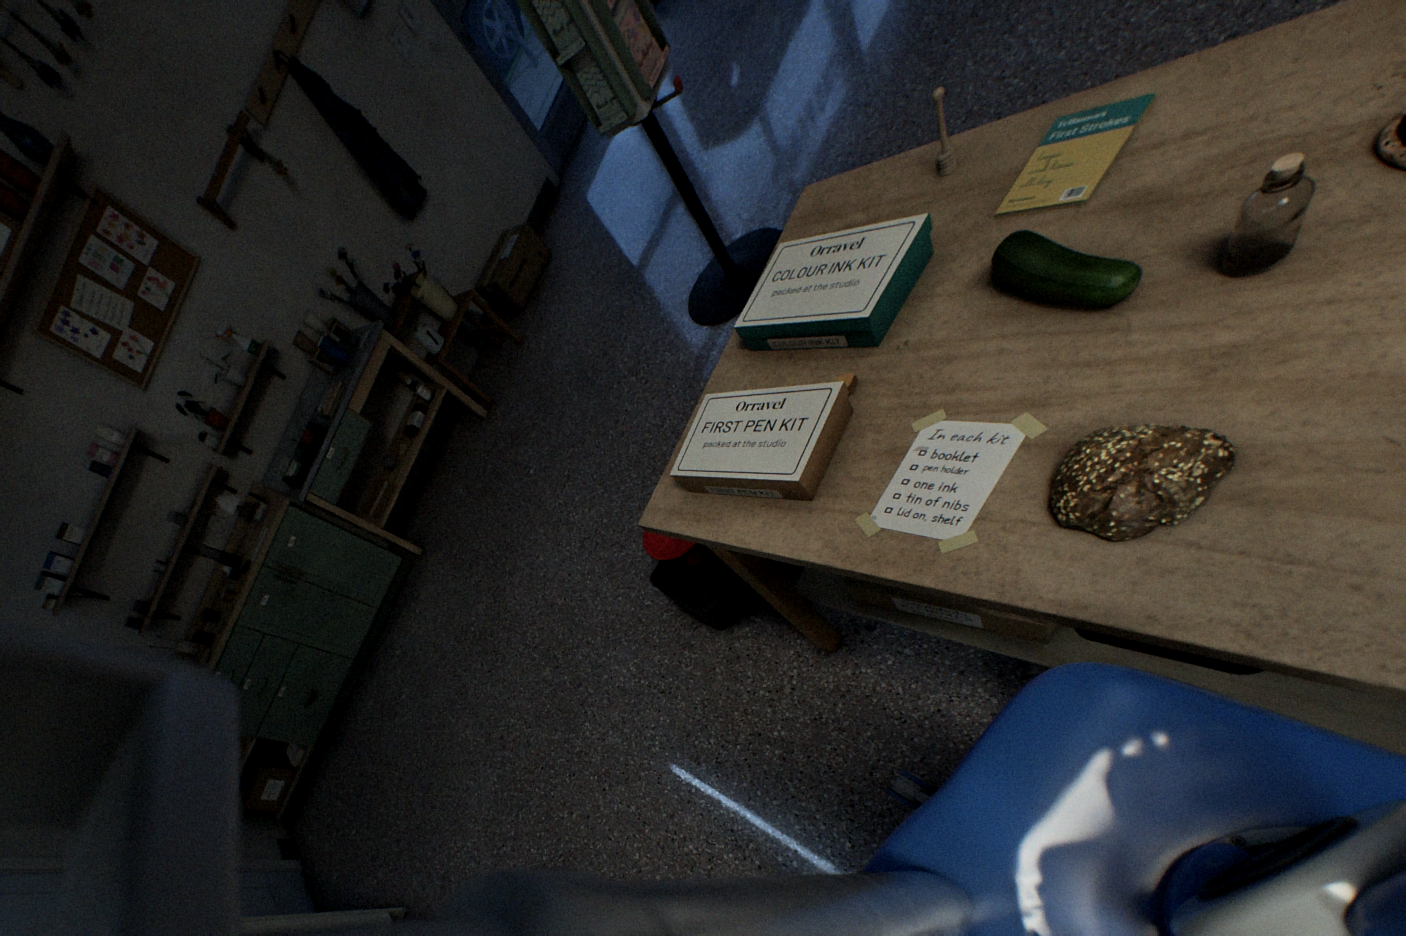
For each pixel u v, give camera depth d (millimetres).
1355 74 481
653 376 2309
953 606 949
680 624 1826
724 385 894
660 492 923
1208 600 448
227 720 84
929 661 1291
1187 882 302
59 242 2331
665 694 1784
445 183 3151
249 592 2817
